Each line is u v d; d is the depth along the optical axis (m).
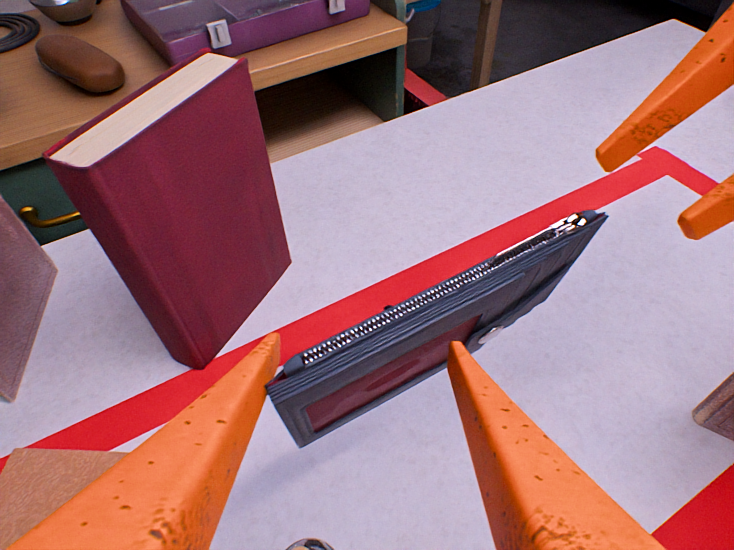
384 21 0.787
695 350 0.450
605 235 0.546
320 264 0.524
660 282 0.502
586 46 2.594
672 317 0.474
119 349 0.459
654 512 0.362
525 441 0.110
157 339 0.466
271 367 0.158
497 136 0.669
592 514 0.087
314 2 0.732
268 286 0.495
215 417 0.113
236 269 0.434
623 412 0.413
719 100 0.719
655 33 0.860
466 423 0.138
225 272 0.421
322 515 0.364
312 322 0.476
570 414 0.412
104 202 0.293
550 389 0.427
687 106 0.175
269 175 0.433
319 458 0.391
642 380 0.431
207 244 0.386
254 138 0.396
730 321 0.470
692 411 0.412
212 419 0.112
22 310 0.454
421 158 0.640
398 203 0.584
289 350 0.456
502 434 0.112
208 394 0.124
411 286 0.503
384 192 0.597
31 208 0.657
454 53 2.564
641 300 0.487
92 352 0.457
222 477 0.107
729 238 0.540
